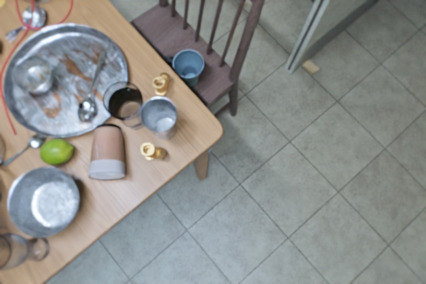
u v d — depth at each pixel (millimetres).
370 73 1695
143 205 1527
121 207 787
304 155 1592
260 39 1731
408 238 1510
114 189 797
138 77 864
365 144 1609
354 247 1498
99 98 848
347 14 1511
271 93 1663
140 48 883
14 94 847
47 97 847
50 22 898
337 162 1586
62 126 830
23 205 762
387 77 1692
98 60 867
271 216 1524
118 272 1459
